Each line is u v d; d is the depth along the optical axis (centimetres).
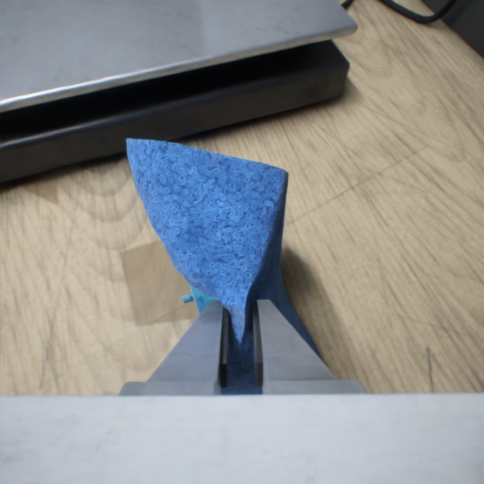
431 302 23.8
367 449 5.1
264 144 30.3
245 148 30.1
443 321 23.1
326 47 29.5
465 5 36.0
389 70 35.1
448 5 35.8
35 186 28.0
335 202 27.5
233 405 5.9
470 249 25.7
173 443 5.3
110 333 22.6
